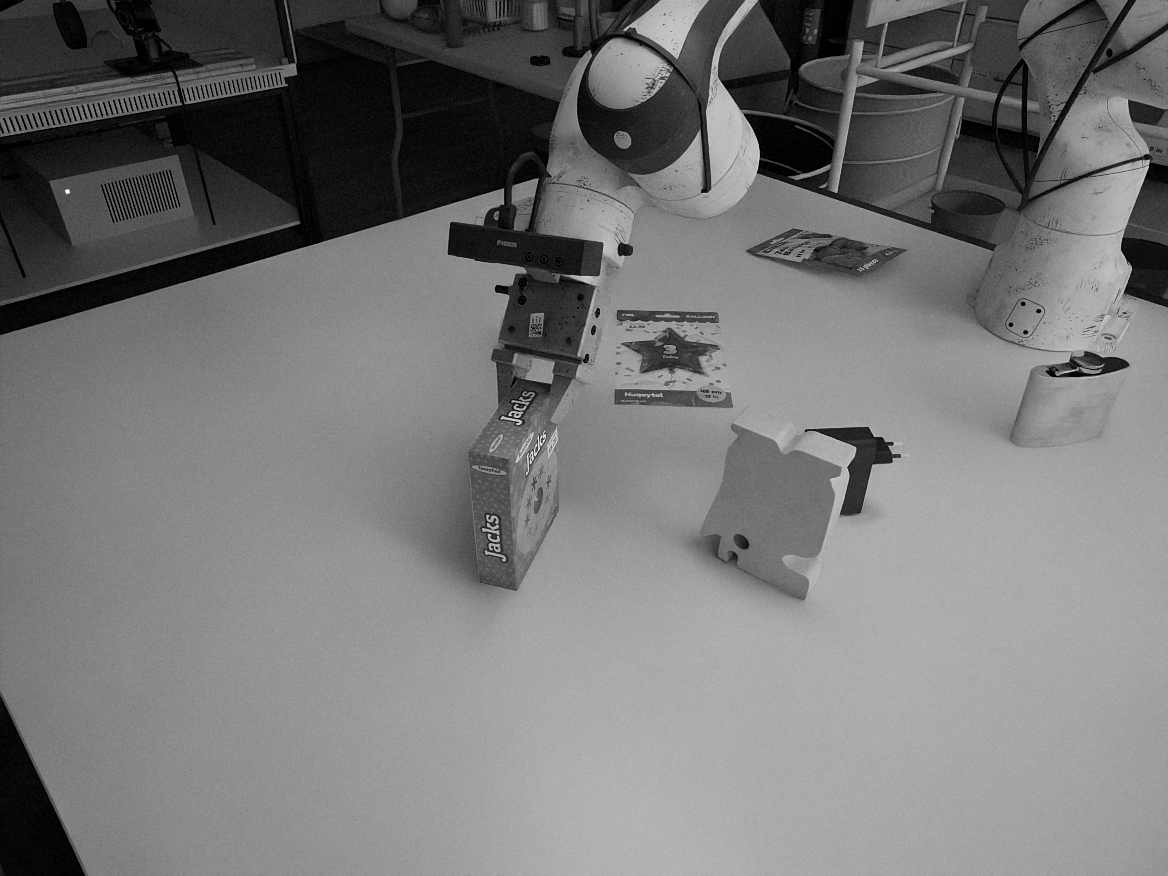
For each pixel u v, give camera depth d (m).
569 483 0.880
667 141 0.629
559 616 0.739
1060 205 1.021
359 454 0.916
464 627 0.729
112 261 2.644
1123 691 0.685
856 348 1.097
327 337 1.109
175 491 0.867
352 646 0.713
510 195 0.702
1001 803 0.609
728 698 0.675
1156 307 1.186
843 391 1.019
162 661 0.700
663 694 0.677
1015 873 0.570
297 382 1.025
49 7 3.070
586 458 0.913
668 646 0.715
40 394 1.001
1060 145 1.000
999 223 2.062
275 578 0.773
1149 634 0.731
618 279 1.246
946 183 2.217
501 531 0.725
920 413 0.984
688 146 0.647
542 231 0.740
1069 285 1.058
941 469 0.903
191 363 1.056
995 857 0.578
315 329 1.125
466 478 0.886
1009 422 0.971
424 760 0.630
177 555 0.795
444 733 0.648
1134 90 0.928
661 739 0.645
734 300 1.197
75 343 1.091
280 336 1.110
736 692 0.679
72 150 2.822
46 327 1.122
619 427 0.958
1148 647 0.720
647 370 1.046
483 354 1.079
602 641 0.718
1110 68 0.933
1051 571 0.788
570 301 0.750
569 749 0.638
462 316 1.156
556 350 0.748
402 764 0.628
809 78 2.746
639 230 1.384
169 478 0.883
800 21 5.401
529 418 0.724
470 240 0.709
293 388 1.015
